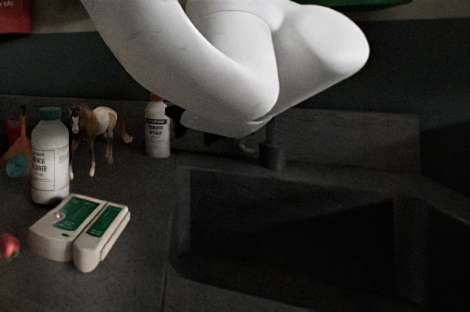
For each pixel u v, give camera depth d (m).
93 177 0.539
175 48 0.178
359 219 0.496
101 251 0.306
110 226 0.340
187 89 0.198
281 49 0.240
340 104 0.611
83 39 0.813
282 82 0.253
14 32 0.827
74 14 0.824
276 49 0.245
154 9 0.175
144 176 0.543
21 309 0.264
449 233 0.409
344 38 0.226
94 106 0.775
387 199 0.484
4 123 0.871
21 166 0.541
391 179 0.527
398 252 0.477
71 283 0.285
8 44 0.898
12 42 0.893
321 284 0.505
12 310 0.267
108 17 0.196
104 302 0.262
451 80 0.554
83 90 0.809
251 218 0.551
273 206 0.539
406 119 0.559
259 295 0.482
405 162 0.558
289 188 0.532
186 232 0.589
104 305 0.259
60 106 0.809
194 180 0.587
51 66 0.845
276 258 0.536
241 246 0.556
